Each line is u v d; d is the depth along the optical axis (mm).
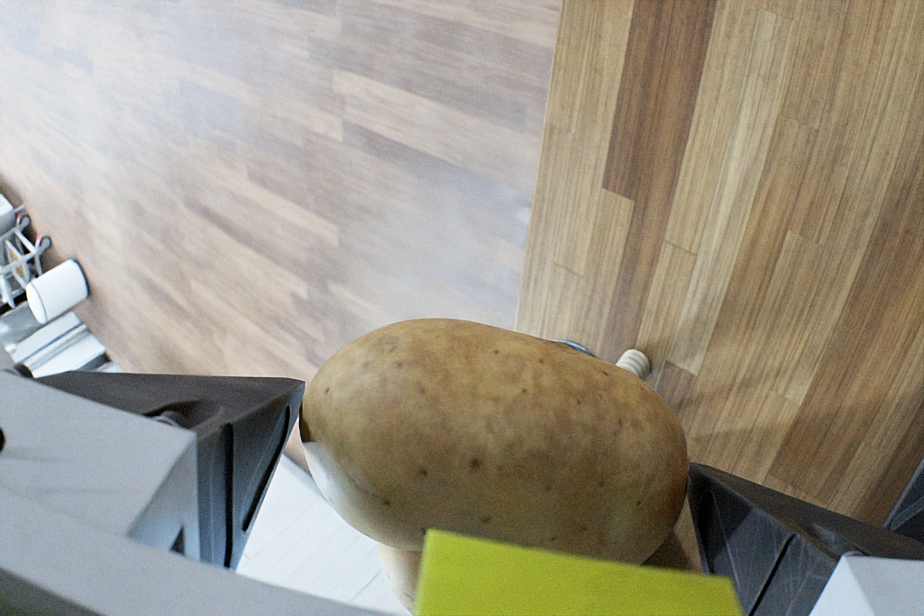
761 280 359
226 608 55
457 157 1646
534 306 470
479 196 1656
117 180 2904
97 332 4002
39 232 4113
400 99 1675
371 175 1853
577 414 117
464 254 1767
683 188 367
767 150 327
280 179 2112
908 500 311
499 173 1590
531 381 117
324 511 2641
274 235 2259
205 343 2958
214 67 2090
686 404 426
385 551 155
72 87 2881
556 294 454
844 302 332
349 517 125
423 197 1770
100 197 3118
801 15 285
